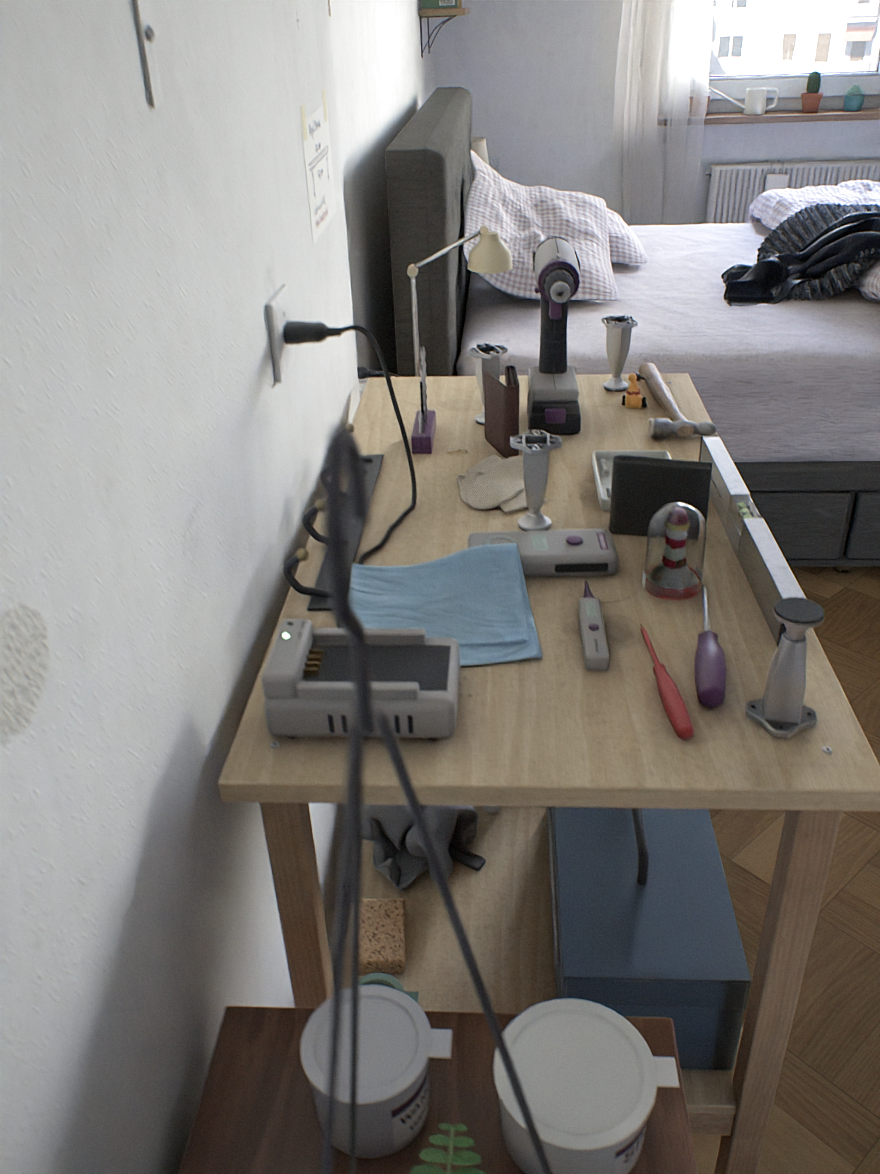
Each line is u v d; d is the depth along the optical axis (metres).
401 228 2.102
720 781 0.772
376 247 2.428
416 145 2.069
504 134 4.460
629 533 1.128
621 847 1.153
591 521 1.163
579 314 2.610
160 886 0.730
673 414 1.401
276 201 1.096
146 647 0.701
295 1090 0.753
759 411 2.342
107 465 0.632
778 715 0.819
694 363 2.300
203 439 0.833
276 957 1.098
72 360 0.581
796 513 2.418
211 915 0.856
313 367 1.307
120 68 0.653
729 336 2.396
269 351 1.064
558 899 1.095
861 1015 1.462
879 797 0.760
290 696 0.808
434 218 2.092
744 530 1.043
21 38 0.520
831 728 0.823
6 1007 0.505
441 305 2.189
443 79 4.358
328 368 1.417
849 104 4.221
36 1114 0.537
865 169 4.338
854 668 2.210
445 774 0.789
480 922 1.252
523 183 4.562
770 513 2.422
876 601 2.449
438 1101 0.742
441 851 1.296
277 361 1.077
